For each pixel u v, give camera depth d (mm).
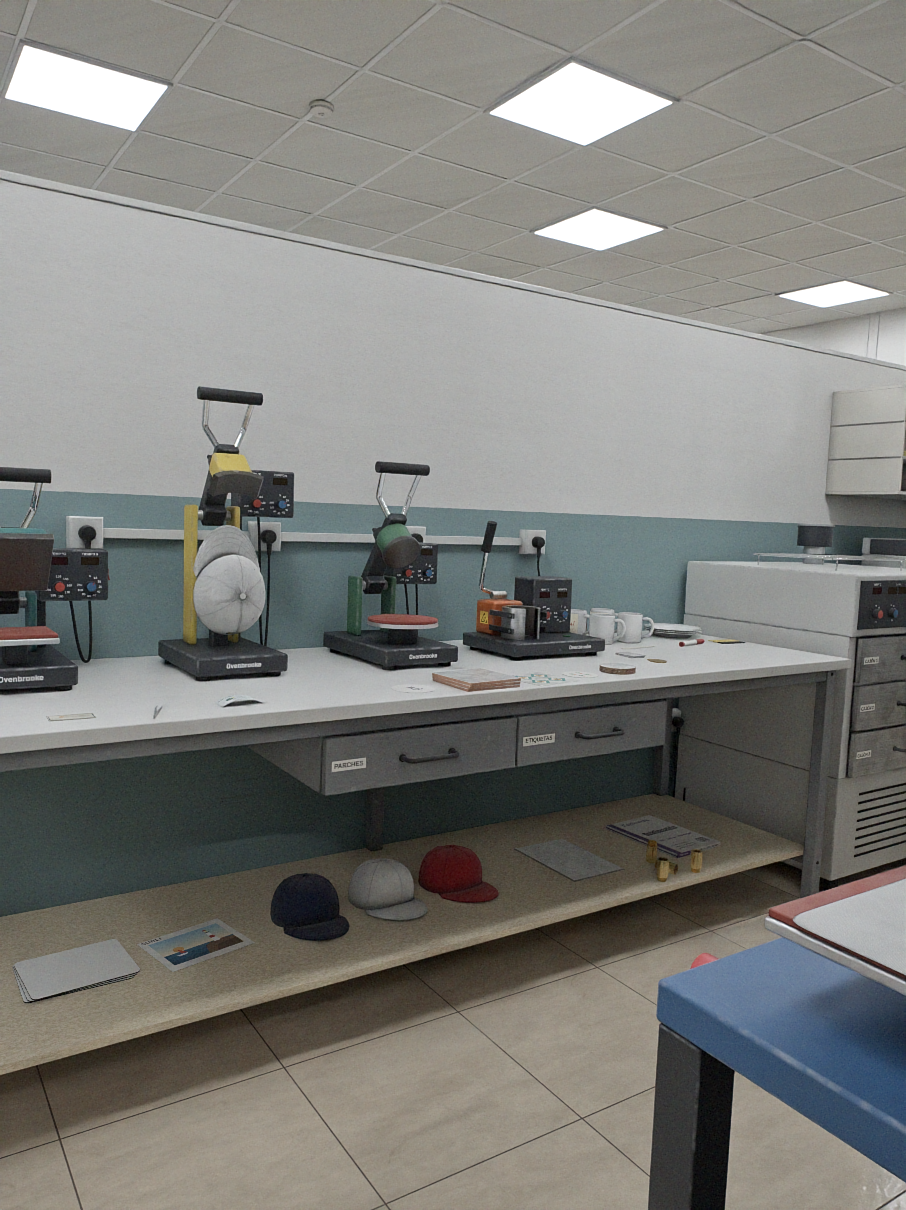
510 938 2586
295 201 5298
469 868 2427
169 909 2285
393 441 2713
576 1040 2088
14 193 2106
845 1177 1677
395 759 1959
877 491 3671
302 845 2682
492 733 2095
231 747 2531
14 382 2146
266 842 2618
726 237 5667
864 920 763
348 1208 1558
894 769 3076
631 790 3412
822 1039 733
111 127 4354
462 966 2414
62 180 5094
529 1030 2122
